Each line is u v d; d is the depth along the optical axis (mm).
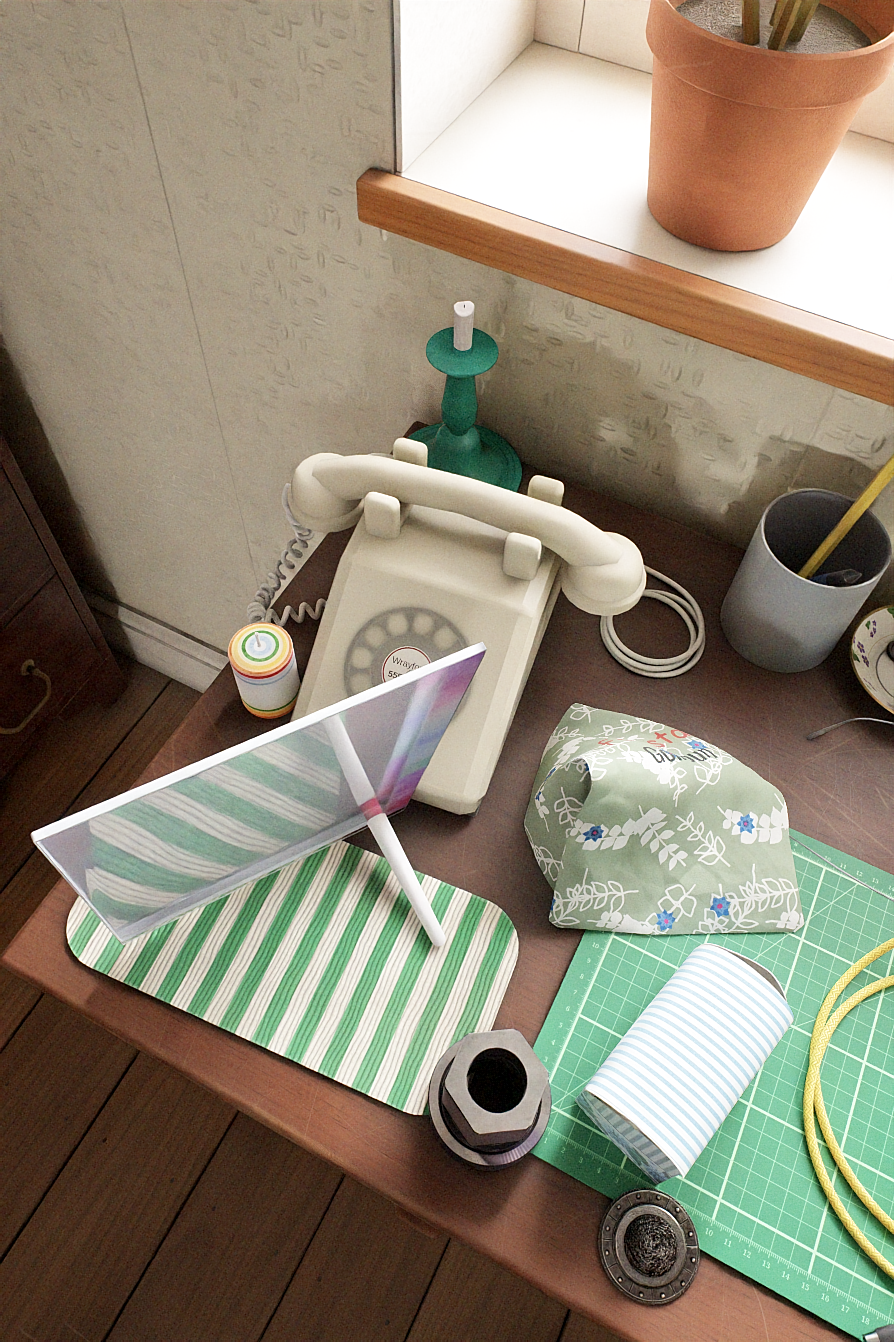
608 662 663
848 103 524
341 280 737
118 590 1403
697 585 702
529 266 621
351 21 575
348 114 624
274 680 592
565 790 539
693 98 530
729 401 655
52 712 1357
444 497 578
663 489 745
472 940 553
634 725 604
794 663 652
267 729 626
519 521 572
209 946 546
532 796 597
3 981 1267
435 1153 496
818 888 577
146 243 808
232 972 539
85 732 1469
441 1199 485
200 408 954
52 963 541
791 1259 474
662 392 675
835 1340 459
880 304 582
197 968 539
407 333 746
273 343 829
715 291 583
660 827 551
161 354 916
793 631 622
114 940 546
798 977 548
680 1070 454
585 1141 499
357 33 579
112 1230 1120
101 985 535
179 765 610
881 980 545
